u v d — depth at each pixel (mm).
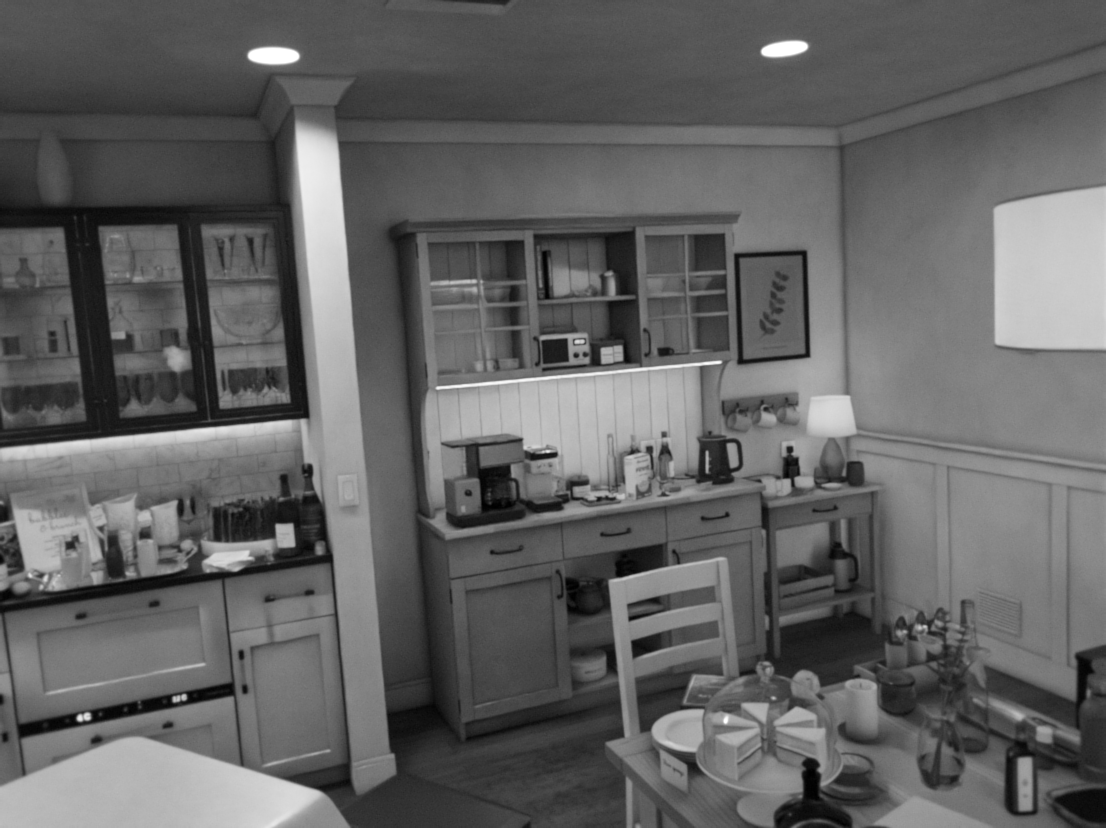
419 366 3886
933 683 2322
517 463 3832
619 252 4253
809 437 4945
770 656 4560
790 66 3459
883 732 2107
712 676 2734
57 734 3128
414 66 3134
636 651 4370
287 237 3539
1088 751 1855
